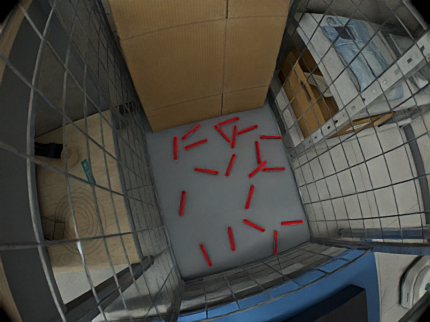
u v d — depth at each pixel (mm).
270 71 775
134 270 650
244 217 873
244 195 891
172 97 768
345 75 604
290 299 732
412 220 1066
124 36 490
